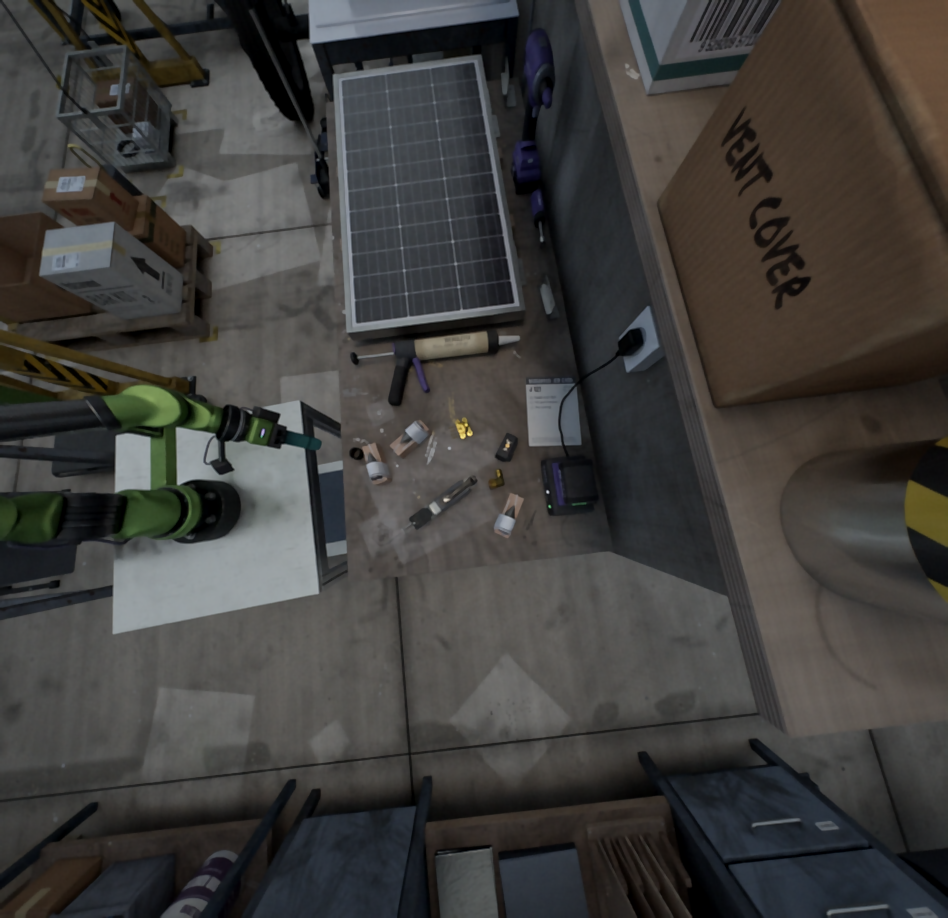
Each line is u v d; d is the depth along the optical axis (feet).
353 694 4.403
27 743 4.413
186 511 1.760
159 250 4.885
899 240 0.323
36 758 4.375
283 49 5.380
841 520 0.457
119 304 4.741
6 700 4.524
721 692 4.273
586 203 1.972
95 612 4.712
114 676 4.540
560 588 4.578
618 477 1.995
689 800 3.441
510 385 2.196
